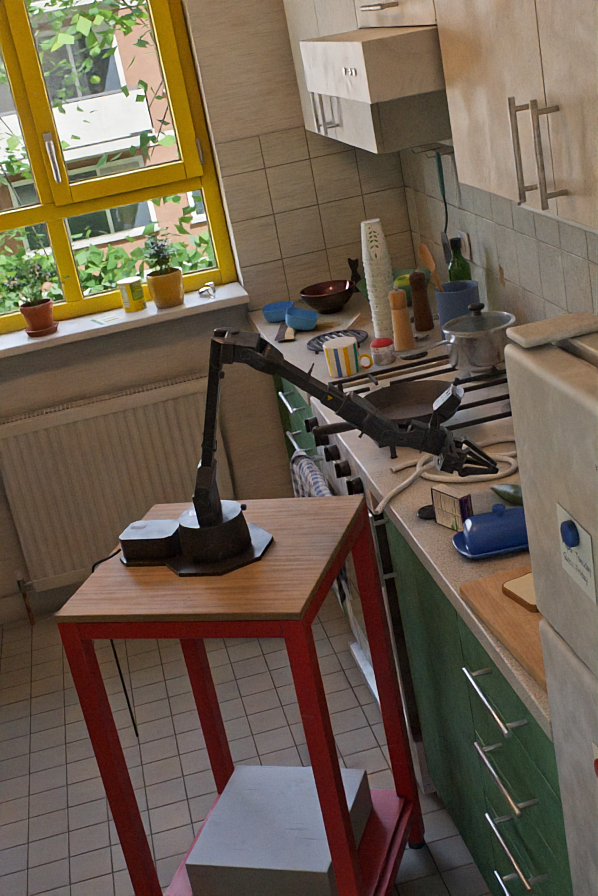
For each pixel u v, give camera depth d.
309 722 2.162
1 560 4.175
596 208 1.780
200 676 2.756
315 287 3.920
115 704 3.607
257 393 4.160
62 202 3.897
